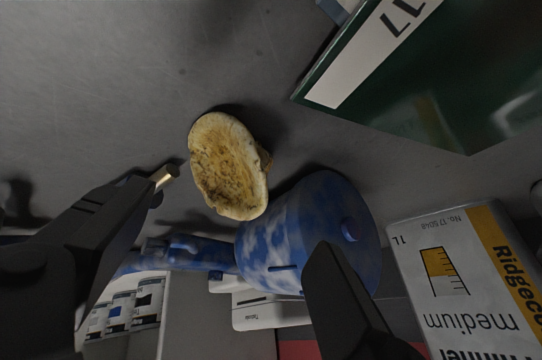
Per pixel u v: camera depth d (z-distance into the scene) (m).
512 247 0.279
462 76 0.128
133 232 0.082
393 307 0.494
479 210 0.299
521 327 0.263
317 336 0.089
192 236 0.286
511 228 0.289
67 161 0.177
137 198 0.075
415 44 0.110
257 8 0.103
